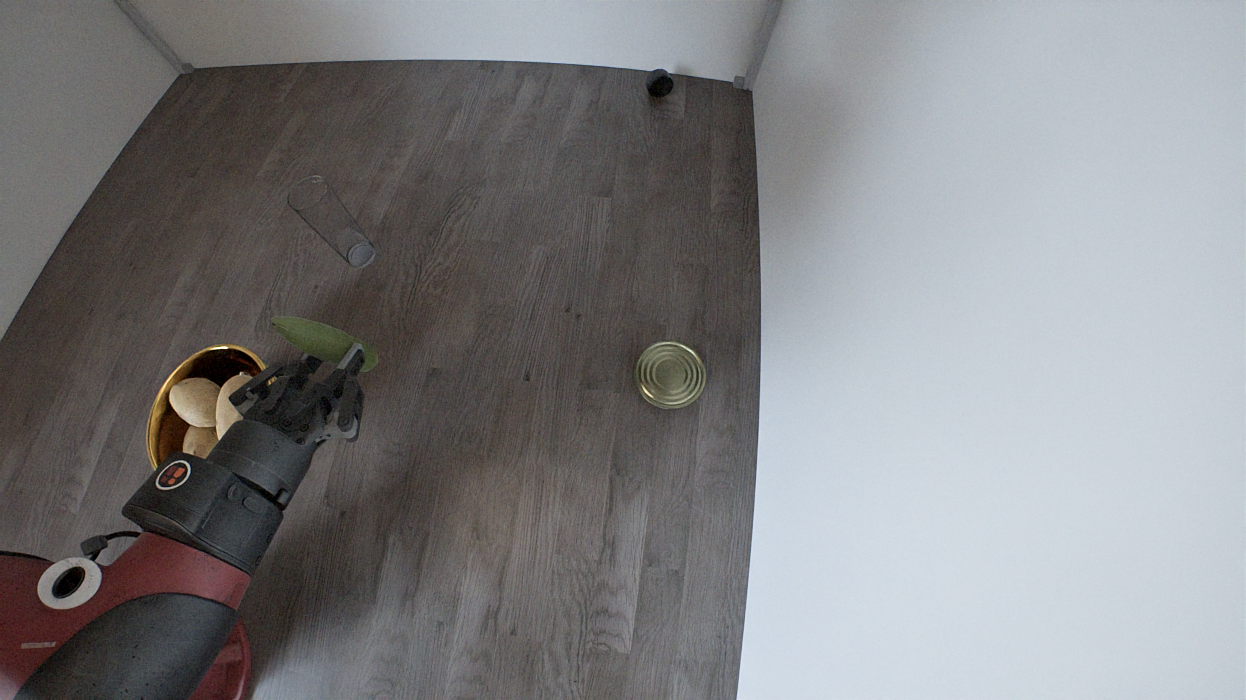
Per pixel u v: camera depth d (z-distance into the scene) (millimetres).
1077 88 151
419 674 458
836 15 412
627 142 733
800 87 519
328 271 642
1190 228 110
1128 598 115
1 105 541
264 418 337
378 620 478
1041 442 160
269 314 616
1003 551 170
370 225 672
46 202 637
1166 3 114
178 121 780
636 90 783
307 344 353
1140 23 123
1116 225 135
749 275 644
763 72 714
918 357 257
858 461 312
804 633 339
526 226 669
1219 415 99
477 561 506
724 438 562
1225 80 99
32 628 181
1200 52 105
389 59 824
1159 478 113
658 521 526
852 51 373
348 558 502
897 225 293
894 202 298
